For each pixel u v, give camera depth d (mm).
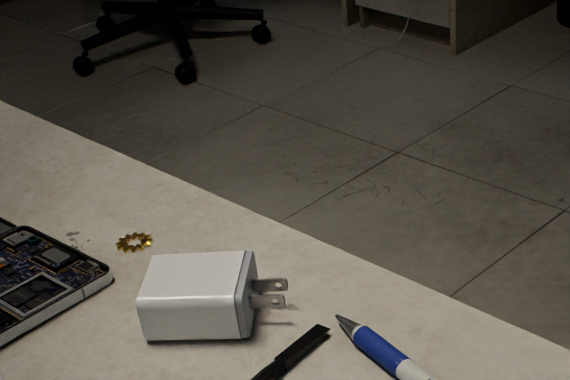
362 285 462
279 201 2135
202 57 2802
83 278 473
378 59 2711
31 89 2699
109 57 2846
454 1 2604
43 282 472
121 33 2741
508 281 1847
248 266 437
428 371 410
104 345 438
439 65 2658
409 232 2003
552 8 2930
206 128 2440
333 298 455
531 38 2760
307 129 2401
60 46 2939
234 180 2222
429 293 453
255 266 453
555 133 2303
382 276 466
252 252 447
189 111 2524
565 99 2441
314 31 2906
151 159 2328
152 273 438
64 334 446
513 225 1999
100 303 464
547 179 2136
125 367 425
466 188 2128
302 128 2406
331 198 2131
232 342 434
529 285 1833
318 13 3020
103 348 436
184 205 531
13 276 478
